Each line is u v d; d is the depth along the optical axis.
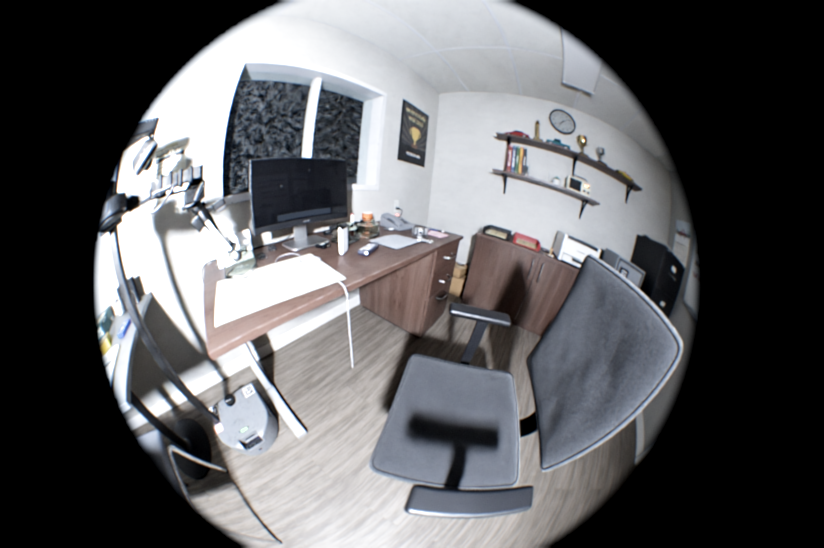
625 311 0.168
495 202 1.697
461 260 2.179
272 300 0.440
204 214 0.339
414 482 0.288
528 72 0.543
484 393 0.524
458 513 0.115
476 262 1.631
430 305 1.281
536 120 0.974
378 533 0.255
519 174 1.262
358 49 0.585
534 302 1.384
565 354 0.337
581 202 1.098
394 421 0.448
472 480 0.271
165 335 0.415
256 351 0.983
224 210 0.613
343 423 0.772
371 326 1.486
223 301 0.397
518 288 1.450
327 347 1.235
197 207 0.309
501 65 0.615
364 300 1.628
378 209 1.527
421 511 0.127
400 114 1.235
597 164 0.737
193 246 0.523
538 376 0.423
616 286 0.209
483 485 0.254
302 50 0.368
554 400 0.303
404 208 1.810
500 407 0.470
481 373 0.610
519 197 1.518
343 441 0.682
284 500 0.307
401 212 1.656
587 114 0.568
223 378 0.773
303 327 1.285
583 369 0.251
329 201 0.895
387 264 0.713
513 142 1.298
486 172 1.626
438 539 0.212
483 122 1.384
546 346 0.435
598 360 0.214
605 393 0.153
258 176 0.557
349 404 0.880
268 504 0.246
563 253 1.123
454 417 0.455
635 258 0.726
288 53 0.330
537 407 0.358
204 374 0.652
